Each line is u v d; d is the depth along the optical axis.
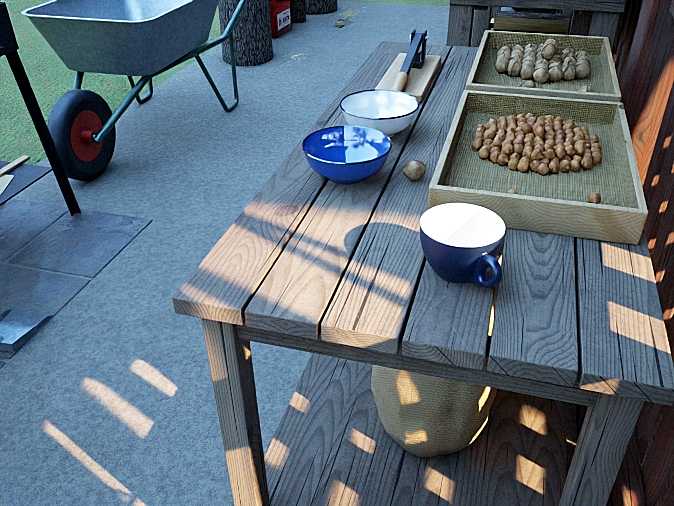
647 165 1.551
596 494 0.768
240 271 0.793
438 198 0.871
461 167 1.002
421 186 0.972
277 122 3.058
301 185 0.981
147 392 1.598
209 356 0.833
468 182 0.959
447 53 1.543
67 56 2.560
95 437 1.482
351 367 1.309
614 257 0.806
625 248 0.823
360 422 1.187
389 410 1.095
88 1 2.818
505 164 1.003
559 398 0.715
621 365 0.646
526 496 1.051
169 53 2.625
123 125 3.057
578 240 0.841
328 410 1.213
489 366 0.669
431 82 1.369
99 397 1.587
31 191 2.507
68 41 2.495
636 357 0.655
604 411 0.694
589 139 1.053
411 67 1.334
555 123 1.074
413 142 1.108
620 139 1.025
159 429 1.499
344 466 1.106
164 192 2.483
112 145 2.641
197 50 2.864
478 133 1.070
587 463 0.744
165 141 2.891
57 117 2.336
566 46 1.483
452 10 1.634
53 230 2.251
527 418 1.189
